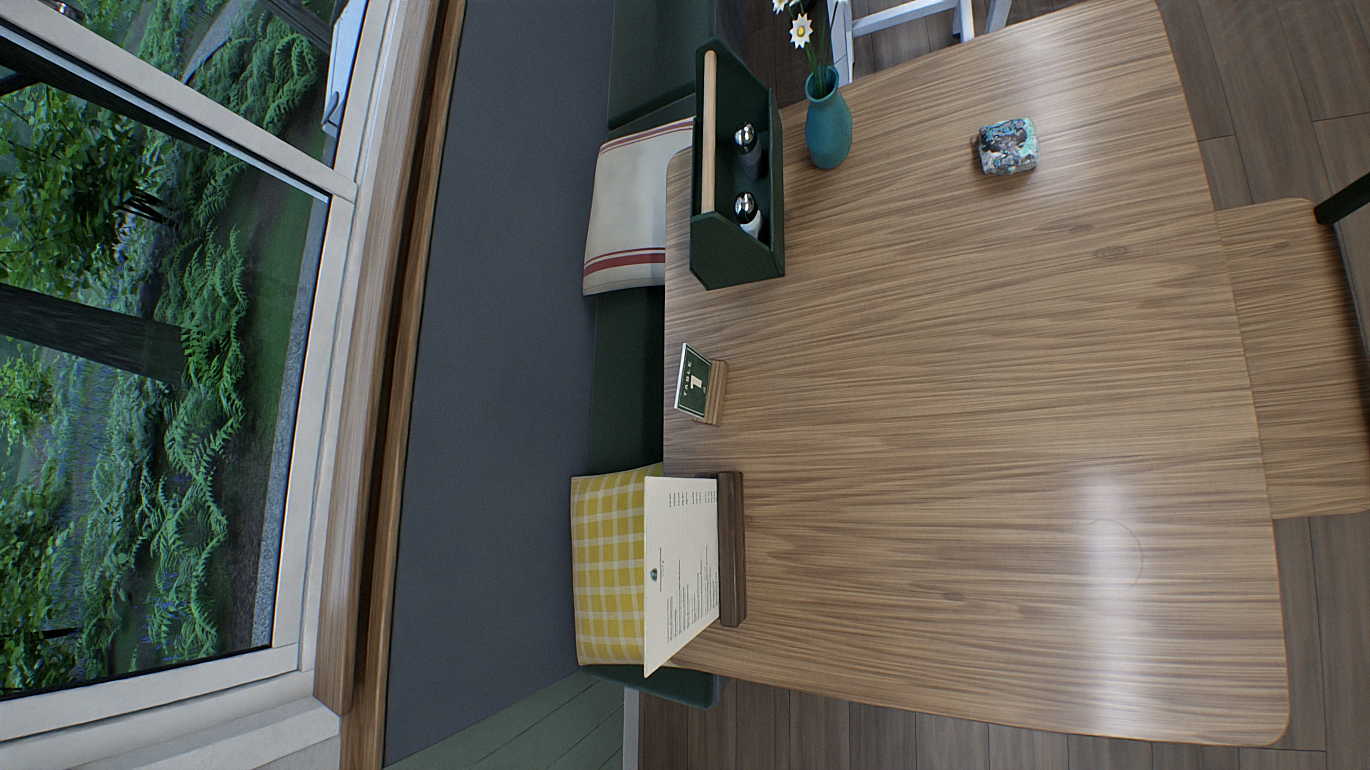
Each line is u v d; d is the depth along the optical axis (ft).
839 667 1.544
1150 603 1.152
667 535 1.307
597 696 3.901
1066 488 1.297
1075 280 1.357
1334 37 2.500
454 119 2.630
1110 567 1.213
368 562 2.144
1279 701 0.965
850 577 1.571
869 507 1.575
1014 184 1.483
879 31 4.313
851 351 1.685
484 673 2.592
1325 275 1.584
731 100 1.825
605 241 3.243
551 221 3.361
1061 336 1.357
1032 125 1.418
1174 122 1.263
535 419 3.105
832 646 1.566
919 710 1.403
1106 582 1.213
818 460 1.688
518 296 3.029
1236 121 2.803
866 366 1.650
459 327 2.603
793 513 1.705
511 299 2.972
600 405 3.466
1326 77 2.516
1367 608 2.126
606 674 3.089
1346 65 2.453
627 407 3.334
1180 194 1.236
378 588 2.102
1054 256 1.395
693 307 2.067
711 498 1.685
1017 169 1.462
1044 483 1.328
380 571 2.112
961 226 1.552
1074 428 1.308
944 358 1.523
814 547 1.648
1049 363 1.365
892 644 1.473
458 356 2.586
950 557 1.428
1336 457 1.500
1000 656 1.318
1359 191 1.409
